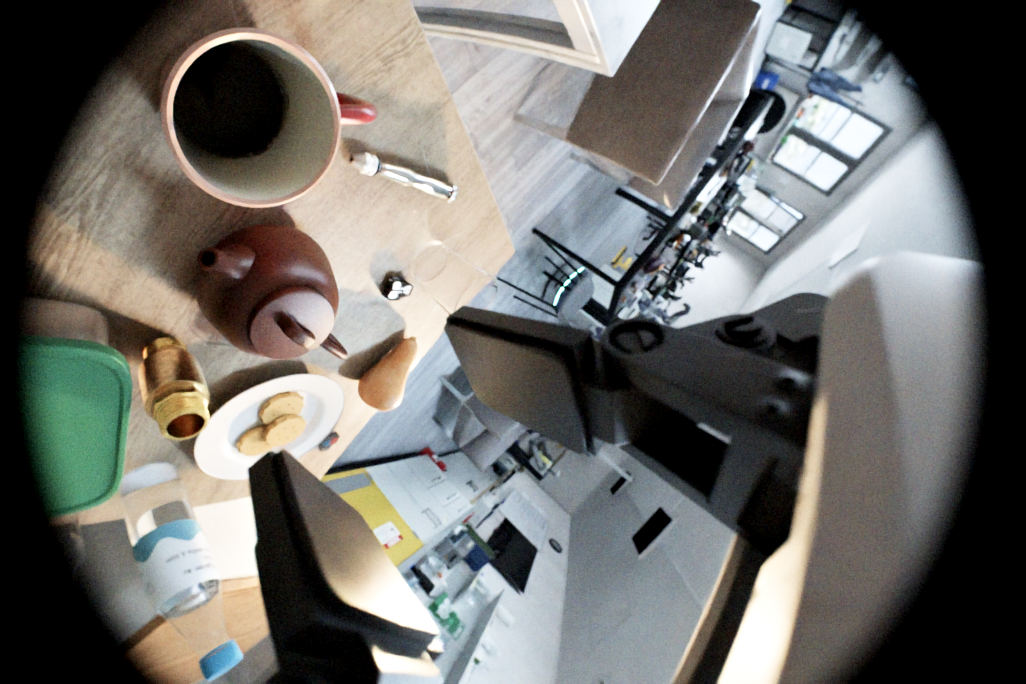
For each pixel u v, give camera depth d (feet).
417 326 1.507
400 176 0.837
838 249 11.284
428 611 6.901
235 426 0.969
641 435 0.182
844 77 9.382
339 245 0.894
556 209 6.676
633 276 5.686
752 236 22.420
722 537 6.788
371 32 0.553
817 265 13.024
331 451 1.632
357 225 0.896
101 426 0.450
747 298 23.511
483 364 0.235
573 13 0.912
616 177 4.731
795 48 9.155
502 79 3.376
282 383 0.990
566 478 24.136
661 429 0.180
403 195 0.949
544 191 5.834
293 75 0.413
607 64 1.124
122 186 0.400
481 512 11.773
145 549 0.595
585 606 9.823
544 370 0.180
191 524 0.729
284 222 0.717
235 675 2.896
